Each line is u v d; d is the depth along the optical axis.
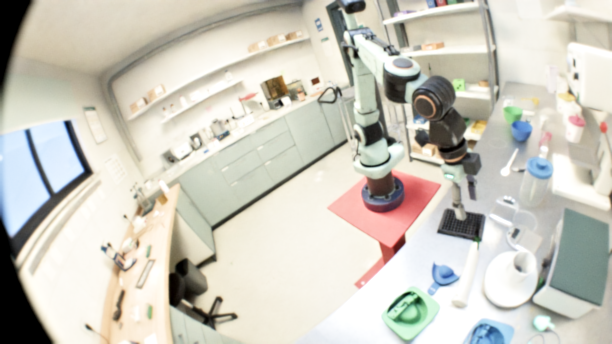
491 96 1.152
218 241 1.939
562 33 0.585
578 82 0.209
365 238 1.534
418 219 1.520
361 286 1.156
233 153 2.110
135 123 1.682
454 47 1.327
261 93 2.737
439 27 1.450
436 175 1.897
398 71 0.229
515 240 0.313
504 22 0.960
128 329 0.284
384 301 0.344
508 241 0.324
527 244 0.285
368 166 0.645
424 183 0.748
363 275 1.229
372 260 1.331
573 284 0.104
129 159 1.630
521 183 0.448
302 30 2.858
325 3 2.283
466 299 0.260
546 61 0.827
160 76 1.782
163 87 1.760
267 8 2.301
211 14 1.931
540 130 0.594
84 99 0.809
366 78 0.463
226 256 1.706
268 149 2.370
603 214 0.169
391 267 0.415
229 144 2.061
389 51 0.264
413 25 1.638
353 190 0.855
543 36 0.745
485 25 0.906
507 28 0.969
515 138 0.620
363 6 0.473
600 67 0.120
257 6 2.314
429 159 1.988
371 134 0.592
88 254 0.419
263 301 1.198
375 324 0.302
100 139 1.048
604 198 0.182
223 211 2.141
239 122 2.332
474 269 0.305
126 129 1.533
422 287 0.343
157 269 0.663
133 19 0.886
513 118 0.681
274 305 1.157
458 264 0.353
